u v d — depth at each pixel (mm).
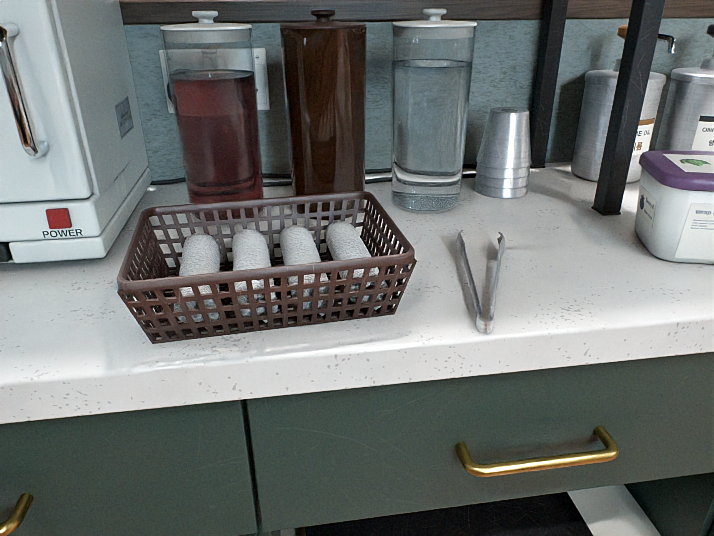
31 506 474
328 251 603
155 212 554
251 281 431
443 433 509
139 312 439
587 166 830
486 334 461
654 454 567
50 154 517
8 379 411
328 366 445
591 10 832
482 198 769
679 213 552
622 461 564
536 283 542
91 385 420
